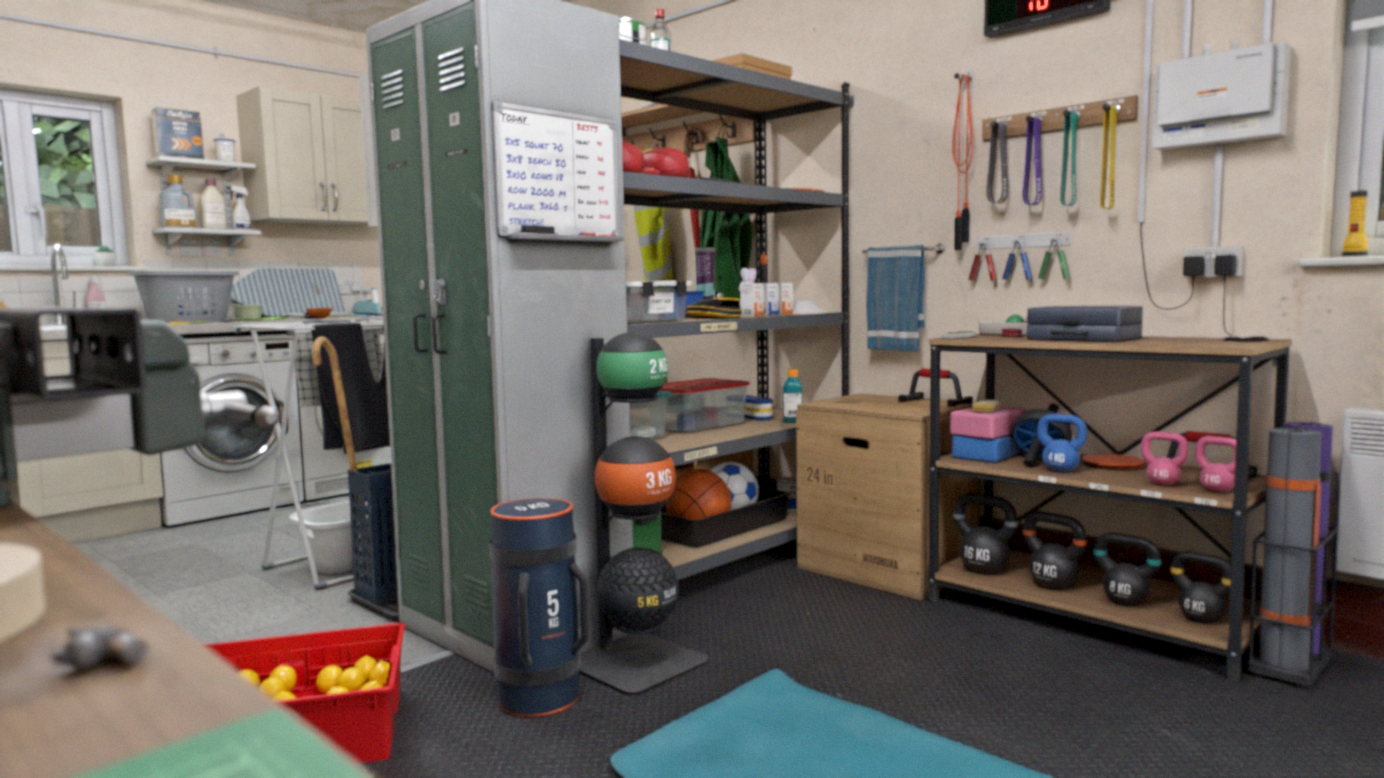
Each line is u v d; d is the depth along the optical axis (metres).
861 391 3.588
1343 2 2.498
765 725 2.129
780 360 3.864
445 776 1.950
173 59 4.477
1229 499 2.324
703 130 4.033
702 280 3.445
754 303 3.198
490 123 2.259
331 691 2.122
